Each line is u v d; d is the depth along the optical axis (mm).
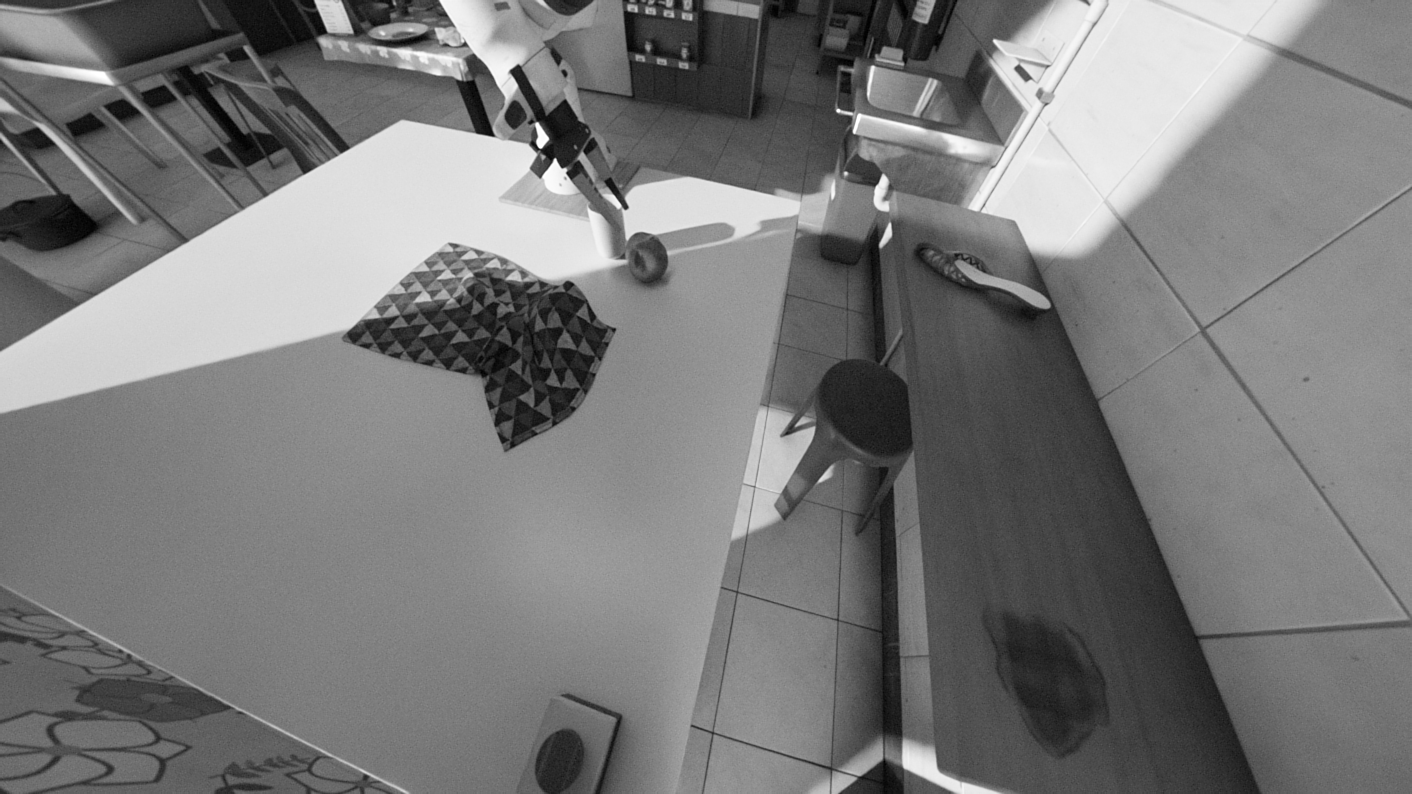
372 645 388
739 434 570
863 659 1019
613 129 2722
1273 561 325
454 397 566
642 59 2734
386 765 338
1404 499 262
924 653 839
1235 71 430
